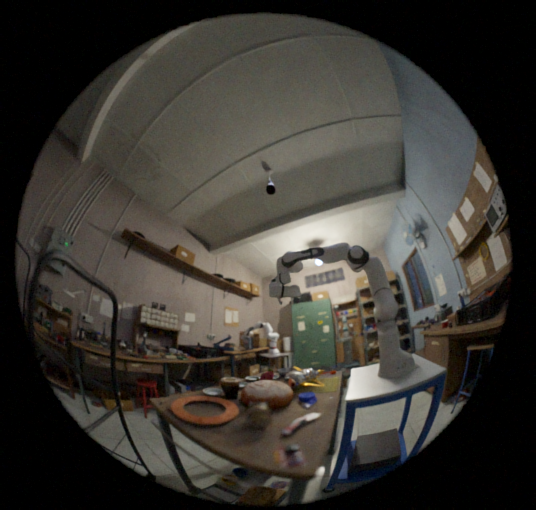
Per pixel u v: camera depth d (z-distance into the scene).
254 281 4.873
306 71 0.621
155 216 2.230
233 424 0.278
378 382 0.374
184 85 0.671
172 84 0.603
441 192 0.792
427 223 1.323
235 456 0.122
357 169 1.724
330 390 0.501
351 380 0.509
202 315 2.711
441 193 0.799
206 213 2.558
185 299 2.473
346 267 4.093
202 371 2.201
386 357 0.440
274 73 0.685
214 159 1.660
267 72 0.675
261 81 0.782
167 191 2.003
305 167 1.805
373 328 2.769
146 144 1.206
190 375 1.952
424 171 0.960
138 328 1.456
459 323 0.359
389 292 0.544
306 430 0.228
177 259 2.210
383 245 3.587
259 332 4.315
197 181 1.940
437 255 1.207
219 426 0.254
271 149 1.585
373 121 0.993
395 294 2.995
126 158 1.258
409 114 0.563
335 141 1.401
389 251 3.255
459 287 0.708
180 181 1.880
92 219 1.131
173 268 2.411
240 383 0.697
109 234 1.405
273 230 2.750
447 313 0.685
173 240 2.533
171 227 2.537
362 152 1.457
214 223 2.813
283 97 0.961
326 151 1.554
